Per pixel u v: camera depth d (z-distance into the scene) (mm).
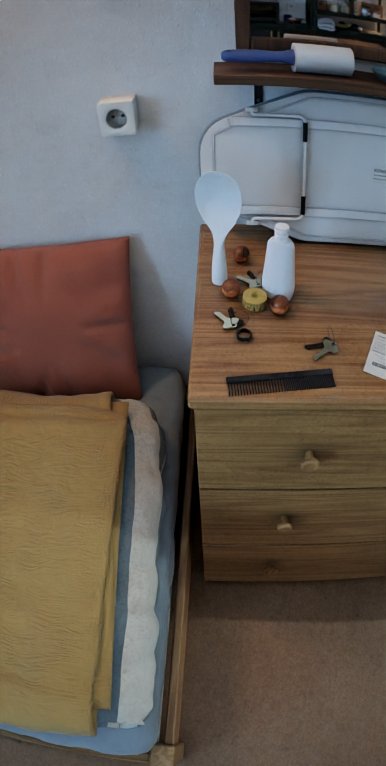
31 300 1018
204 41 680
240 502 894
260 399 660
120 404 988
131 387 1145
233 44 680
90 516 813
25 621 696
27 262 998
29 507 839
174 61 714
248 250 848
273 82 634
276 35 648
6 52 694
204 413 697
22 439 923
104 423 930
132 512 868
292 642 1184
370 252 872
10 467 889
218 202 722
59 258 991
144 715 660
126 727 677
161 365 1311
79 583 733
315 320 754
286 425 705
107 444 902
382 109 707
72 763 982
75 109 792
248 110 736
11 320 1048
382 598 1231
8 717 578
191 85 748
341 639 1170
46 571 750
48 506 834
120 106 744
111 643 684
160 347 1260
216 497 885
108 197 940
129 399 1053
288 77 624
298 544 1044
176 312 1167
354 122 732
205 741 1019
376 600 1230
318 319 755
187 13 641
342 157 777
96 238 1019
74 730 576
